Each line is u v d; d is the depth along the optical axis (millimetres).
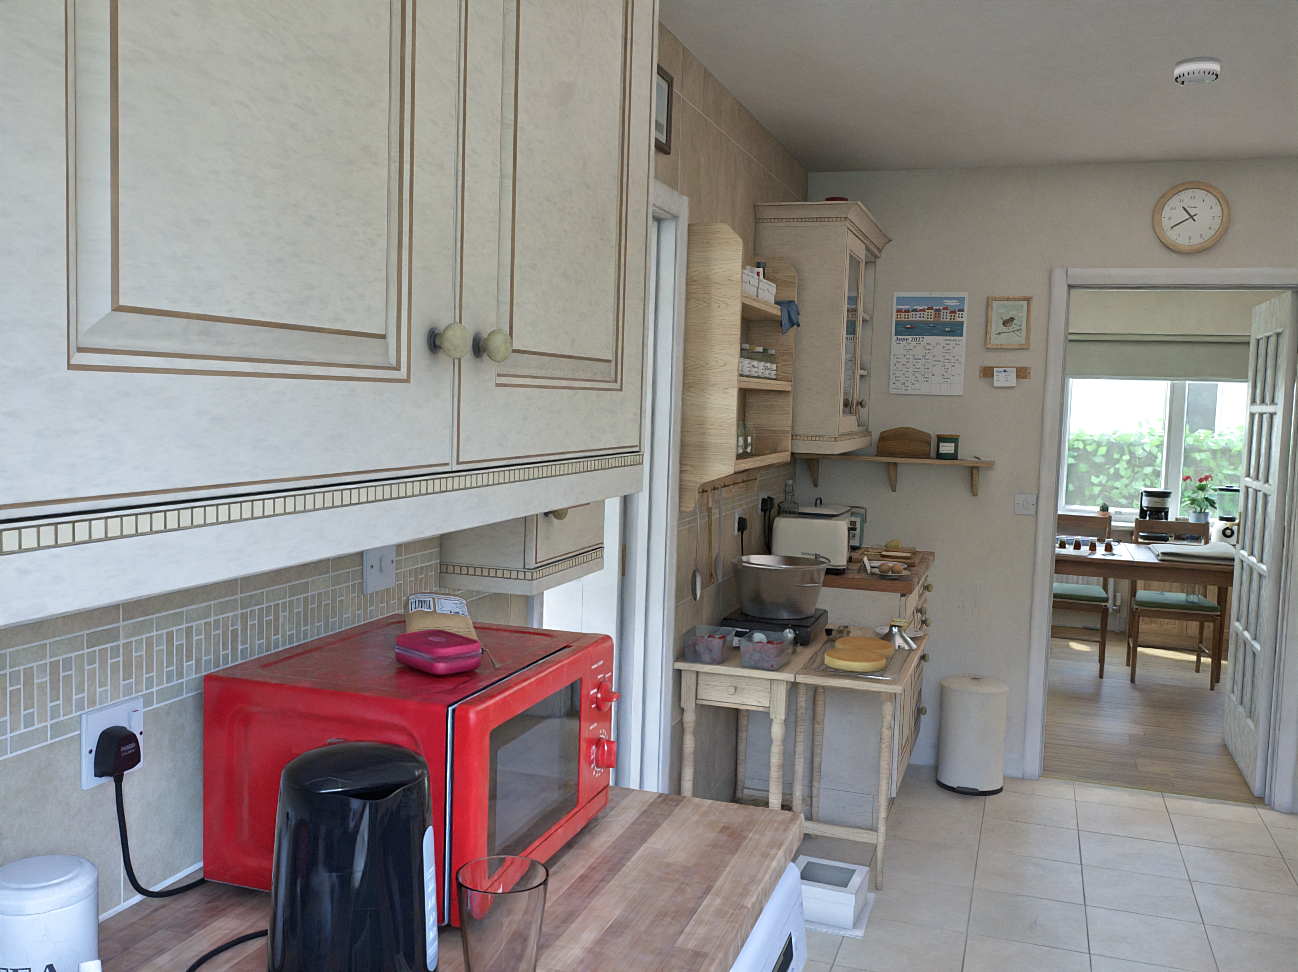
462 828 1269
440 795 1277
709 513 3503
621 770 3334
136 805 1351
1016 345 4631
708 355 3274
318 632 1679
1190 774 4863
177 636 1400
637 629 3278
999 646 4744
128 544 775
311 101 937
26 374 687
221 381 851
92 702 1278
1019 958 3192
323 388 973
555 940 1291
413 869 1033
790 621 3685
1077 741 5292
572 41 1432
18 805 1191
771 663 3282
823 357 3987
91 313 743
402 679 1385
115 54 741
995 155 4422
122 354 764
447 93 1144
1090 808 4410
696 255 3267
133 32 753
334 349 1001
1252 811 4434
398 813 1018
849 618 4028
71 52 710
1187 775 4848
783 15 2888
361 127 1007
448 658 1397
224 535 867
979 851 3949
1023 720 4732
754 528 4283
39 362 696
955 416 4741
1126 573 6029
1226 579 5881
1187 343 7766
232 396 864
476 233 1218
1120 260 4508
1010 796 4516
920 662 4671
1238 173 4359
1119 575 6040
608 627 3273
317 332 966
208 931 1286
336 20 963
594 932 1313
